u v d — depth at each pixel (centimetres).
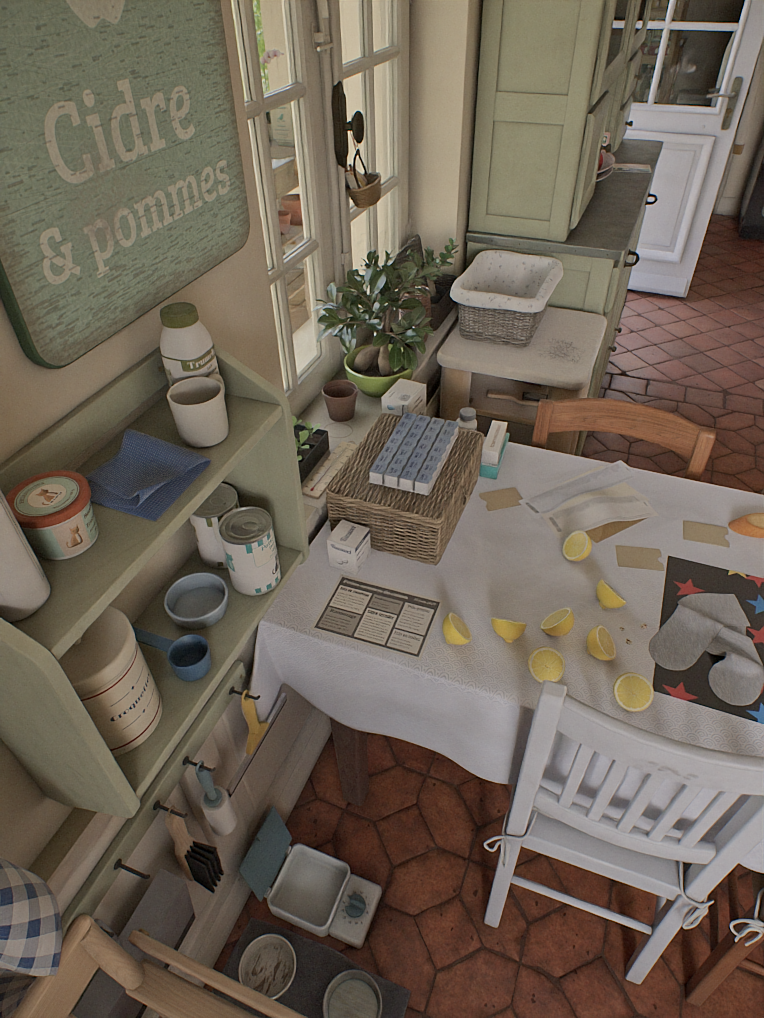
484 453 149.4
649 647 116.0
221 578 96.6
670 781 106.0
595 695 109.1
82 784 75.3
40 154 60.9
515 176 189.9
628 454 285.1
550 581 128.1
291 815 172.4
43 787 83.2
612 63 188.3
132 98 69.2
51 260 64.9
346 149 144.7
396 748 185.8
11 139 57.9
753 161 480.2
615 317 259.3
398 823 170.4
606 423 158.2
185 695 85.3
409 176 193.5
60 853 87.4
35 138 60.0
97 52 63.8
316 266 155.4
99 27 63.3
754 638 117.1
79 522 64.5
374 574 130.3
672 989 143.0
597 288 200.4
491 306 177.5
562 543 135.8
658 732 103.9
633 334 365.5
